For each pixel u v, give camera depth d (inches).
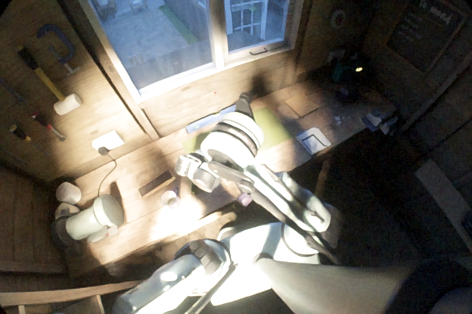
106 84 28.32
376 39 47.57
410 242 62.32
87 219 28.81
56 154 32.47
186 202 38.02
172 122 46.33
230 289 22.05
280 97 52.05
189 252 16.73
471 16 23.06
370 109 49.79
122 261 45.71
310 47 44.46
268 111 49.43
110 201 32.32
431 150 44.49
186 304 56.20
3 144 23.82
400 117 52.32
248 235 25.35
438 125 41.74
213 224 69.56
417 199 55.11
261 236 25.24
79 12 18.57
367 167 74.88
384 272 2.27
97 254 32.70
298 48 43.61
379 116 43.35
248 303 56.28
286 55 43.84
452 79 32.64
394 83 49.29
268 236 25.21
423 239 58.47
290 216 16.96
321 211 16.76
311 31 40.13
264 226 25.95
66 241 28.01
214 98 46.87
